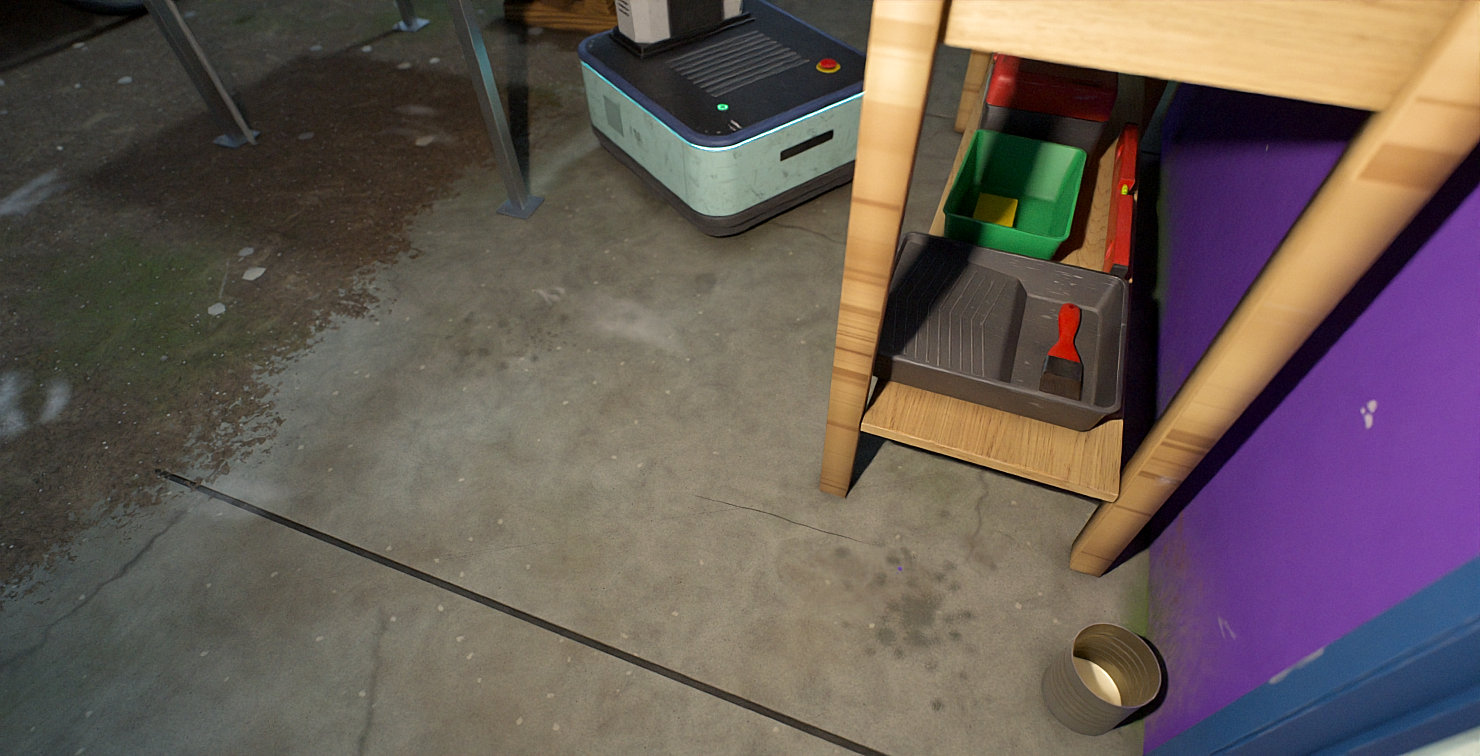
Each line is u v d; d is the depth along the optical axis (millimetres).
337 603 1026
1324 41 510
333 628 1003
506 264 1500
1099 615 1002
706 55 1529
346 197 1660
